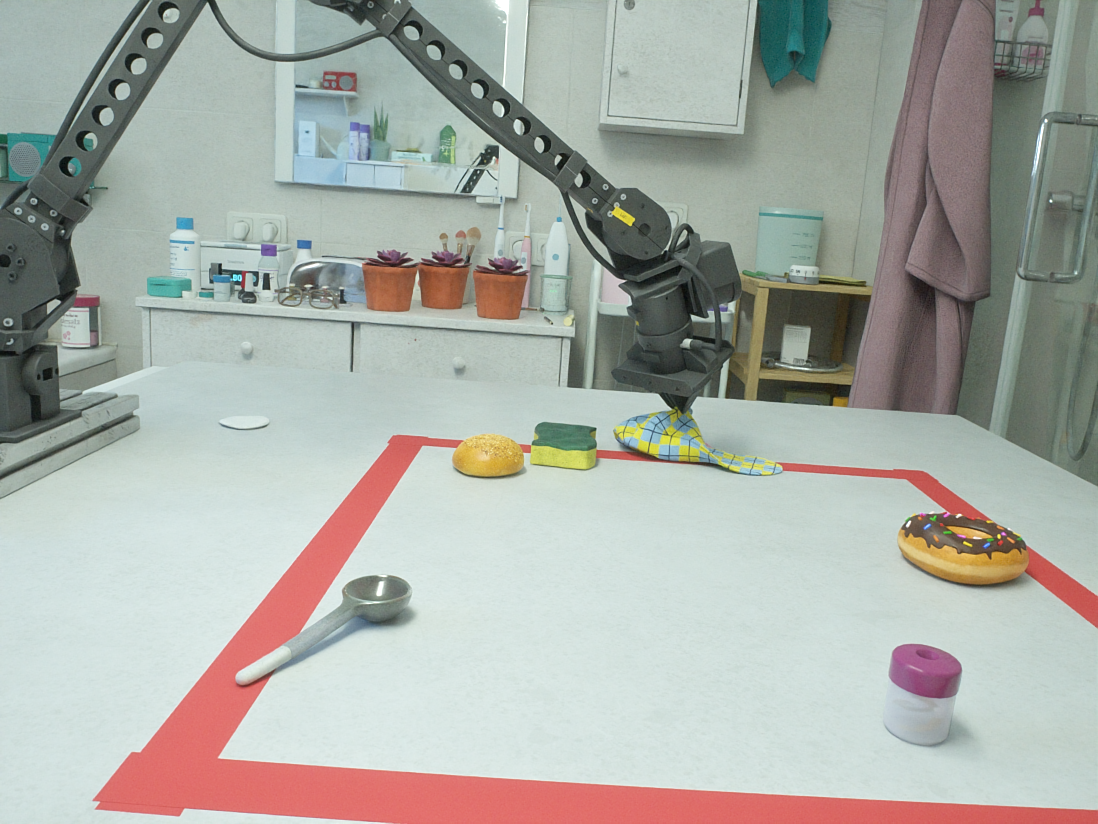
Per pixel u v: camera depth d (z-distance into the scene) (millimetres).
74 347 2224
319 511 780
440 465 948
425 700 493
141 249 2250
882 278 1659
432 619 591
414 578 654
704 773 445
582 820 402
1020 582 733
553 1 2140
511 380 1897
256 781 412
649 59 2001
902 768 460
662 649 573
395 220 2237
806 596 674
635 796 422
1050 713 525
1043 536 857
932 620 646
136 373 1313
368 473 900
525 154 881
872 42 2150
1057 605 690
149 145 2197
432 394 1305
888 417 1387
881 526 853
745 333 2297
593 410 1278
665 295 947
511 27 2114
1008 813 427
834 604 663
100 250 2250
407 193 2223
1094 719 521
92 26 2139
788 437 1199
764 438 1183
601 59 2158
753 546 773
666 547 756
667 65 2003
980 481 1044
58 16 2133
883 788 442
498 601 626
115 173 2211
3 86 2166
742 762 456
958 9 1568
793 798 429
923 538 730
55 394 853
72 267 846
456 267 2006
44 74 2161
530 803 411
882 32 2155
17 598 573
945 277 1590
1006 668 579
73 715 451
